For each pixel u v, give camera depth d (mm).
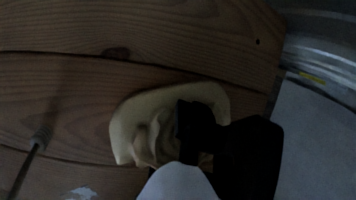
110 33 125
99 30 120
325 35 133
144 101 125
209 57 159
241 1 141
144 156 128
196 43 149
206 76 169
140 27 130
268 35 168
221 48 158
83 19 112
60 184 169
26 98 118
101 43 126
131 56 138
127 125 129
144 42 136
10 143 125
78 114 144
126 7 119
